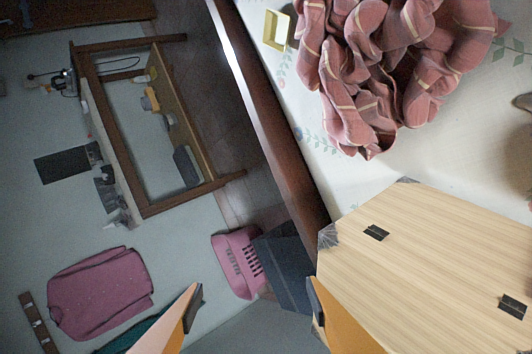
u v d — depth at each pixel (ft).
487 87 1.350
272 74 2.533
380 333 1.324
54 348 5.370
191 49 6.921
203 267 7.449
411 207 1.581
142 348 0.287
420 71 1.351
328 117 1.953
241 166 6.966
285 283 5.034
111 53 7.456
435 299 1.057
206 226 7.737
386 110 1.615
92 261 6.016
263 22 2.396
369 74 1.574
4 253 5.357
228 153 7.246
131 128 7.320
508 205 1.446
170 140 7.619
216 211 7.973
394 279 1.155
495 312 0.980
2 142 5.755
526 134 1.277
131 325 6.299
